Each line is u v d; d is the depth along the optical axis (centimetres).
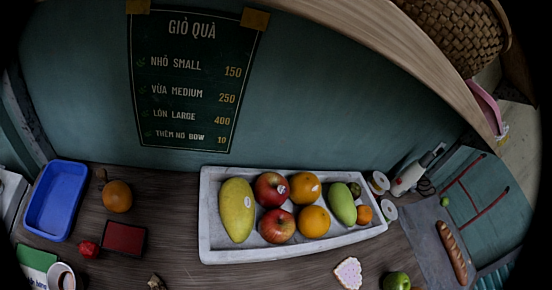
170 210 36.3
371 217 44.4
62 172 29.2
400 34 5.1
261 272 32.9
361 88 36.2
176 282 26.3
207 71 28.1
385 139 51.3
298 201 42.3
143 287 23.1
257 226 38.7
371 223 47.8
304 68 31.2
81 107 25.7
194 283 27.4
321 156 50.8
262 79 31.5
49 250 17.1
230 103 33.4
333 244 36.3
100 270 21.3
